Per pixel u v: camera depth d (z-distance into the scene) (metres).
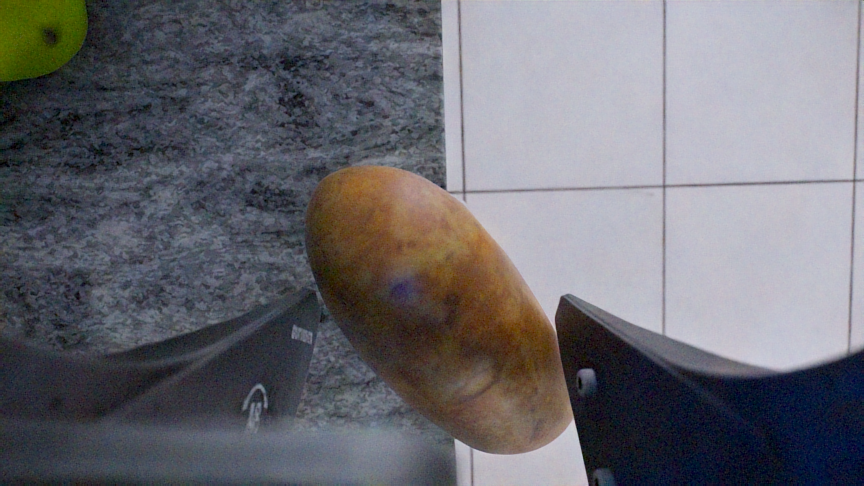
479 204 1.180
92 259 0.266
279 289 0.274
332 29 0.265
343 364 0.279
